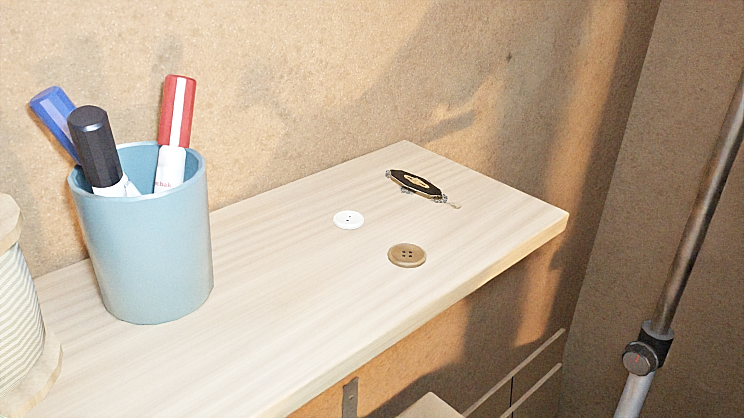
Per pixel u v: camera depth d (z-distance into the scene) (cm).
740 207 90.0
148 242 30.8
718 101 87.5
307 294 36.8
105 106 36.6
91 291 36.3
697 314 100.4
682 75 90.0
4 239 25.3
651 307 106.3
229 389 30.0
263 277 38.1
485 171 72.2
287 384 30.4
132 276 31.8
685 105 91.1
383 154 54.7
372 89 52.6
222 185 45.2
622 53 86.6
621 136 99.3
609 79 86.9
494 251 41.6
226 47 40.8
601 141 94.1
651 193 99.5
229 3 39.7
